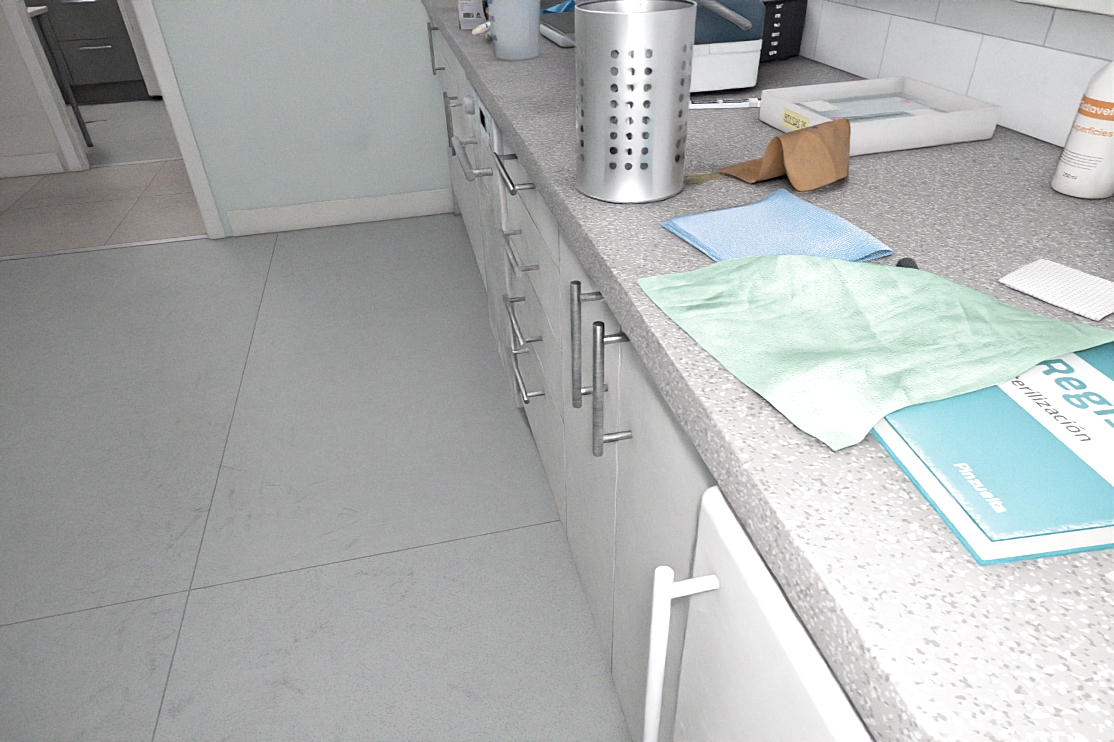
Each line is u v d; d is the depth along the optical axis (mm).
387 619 1404
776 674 403
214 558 1549
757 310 546
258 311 2484
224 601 1453
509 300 1415
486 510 1645
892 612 318
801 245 630
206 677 1311
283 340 2314
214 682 1302
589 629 1371
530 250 1272
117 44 4997
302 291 2601
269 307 2506
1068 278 568
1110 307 528
